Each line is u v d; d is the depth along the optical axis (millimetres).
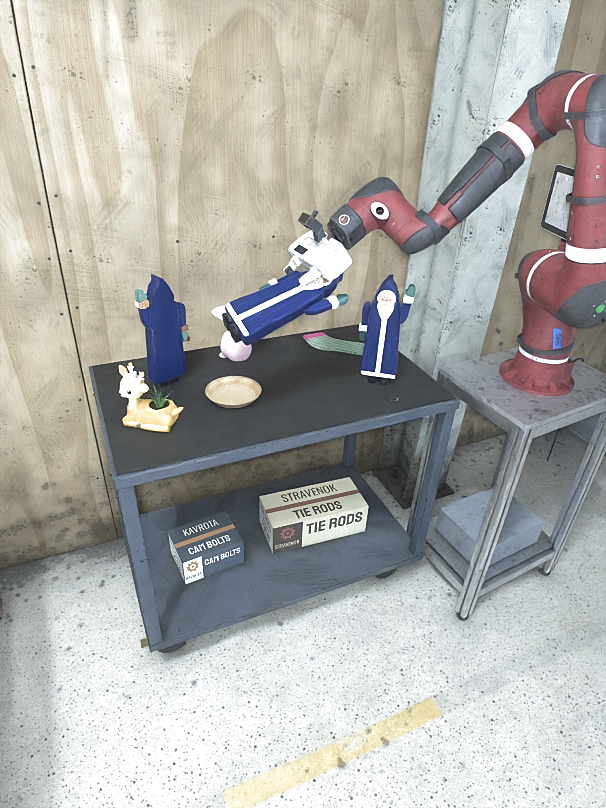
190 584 1663
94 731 1422
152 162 1393
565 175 1304
